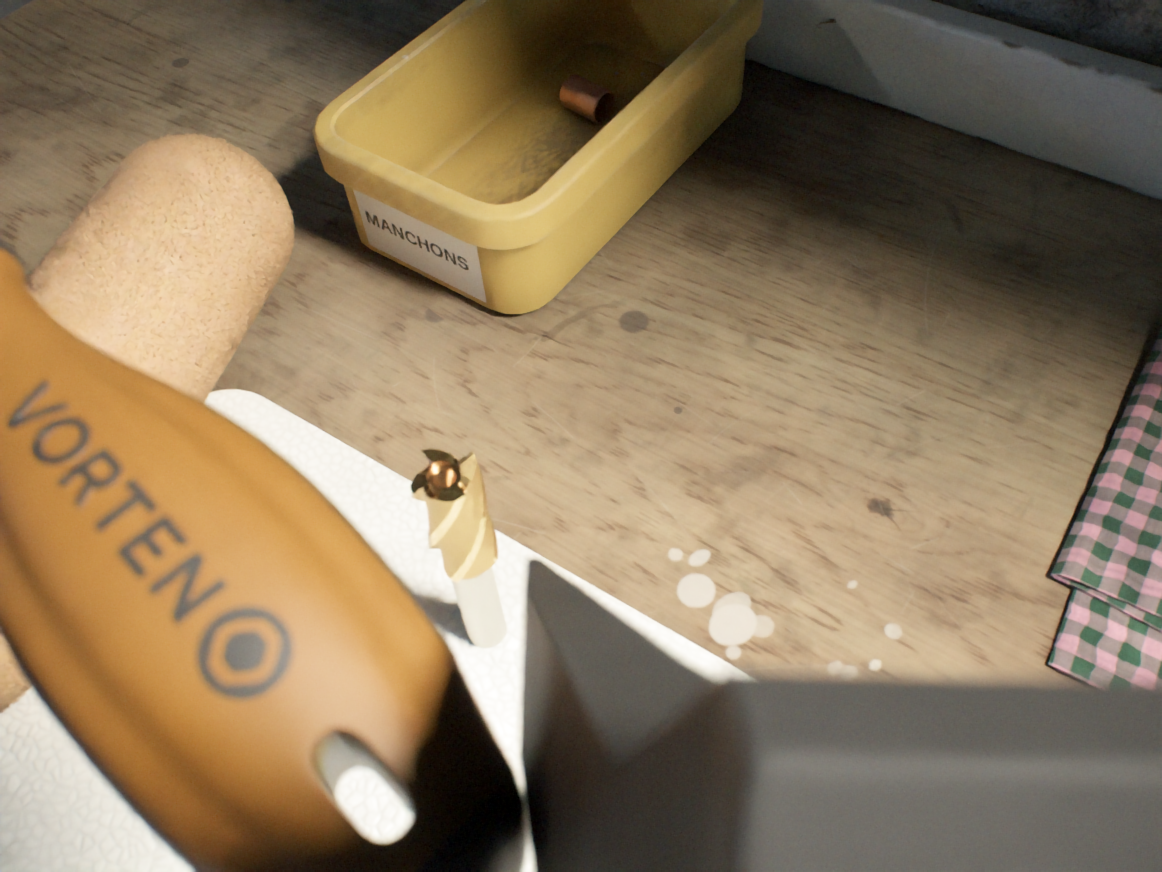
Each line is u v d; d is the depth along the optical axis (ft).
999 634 1.057
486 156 1.552
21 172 1.606
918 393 1.253
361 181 1.287
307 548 0.317
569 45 1.706
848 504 1.162
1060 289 1.345
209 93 1.710
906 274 1.376
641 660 0.256
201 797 0.288
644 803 0.170
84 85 1.743
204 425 0.340
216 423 0.344
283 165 1.584
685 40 1.623
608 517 1.167
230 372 1.330
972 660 1.042
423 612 0.336
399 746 0.294
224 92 1.710
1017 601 1.079
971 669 1.036
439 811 0.291
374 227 1.384
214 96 1.704
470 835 0.294
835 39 1.559
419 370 1.316
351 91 1.358
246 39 1.804
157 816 0.294
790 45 1.614
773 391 1.266
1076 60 1.375
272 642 0.294
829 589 1.098
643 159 1.403
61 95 1.728
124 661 0.289
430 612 1.094
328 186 1.548
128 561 0.297
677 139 1.465
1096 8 1.391
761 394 1.264
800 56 1.618
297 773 0.284
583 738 0.224
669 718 0.217
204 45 1.799
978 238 1.411
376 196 1.291
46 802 0.991
